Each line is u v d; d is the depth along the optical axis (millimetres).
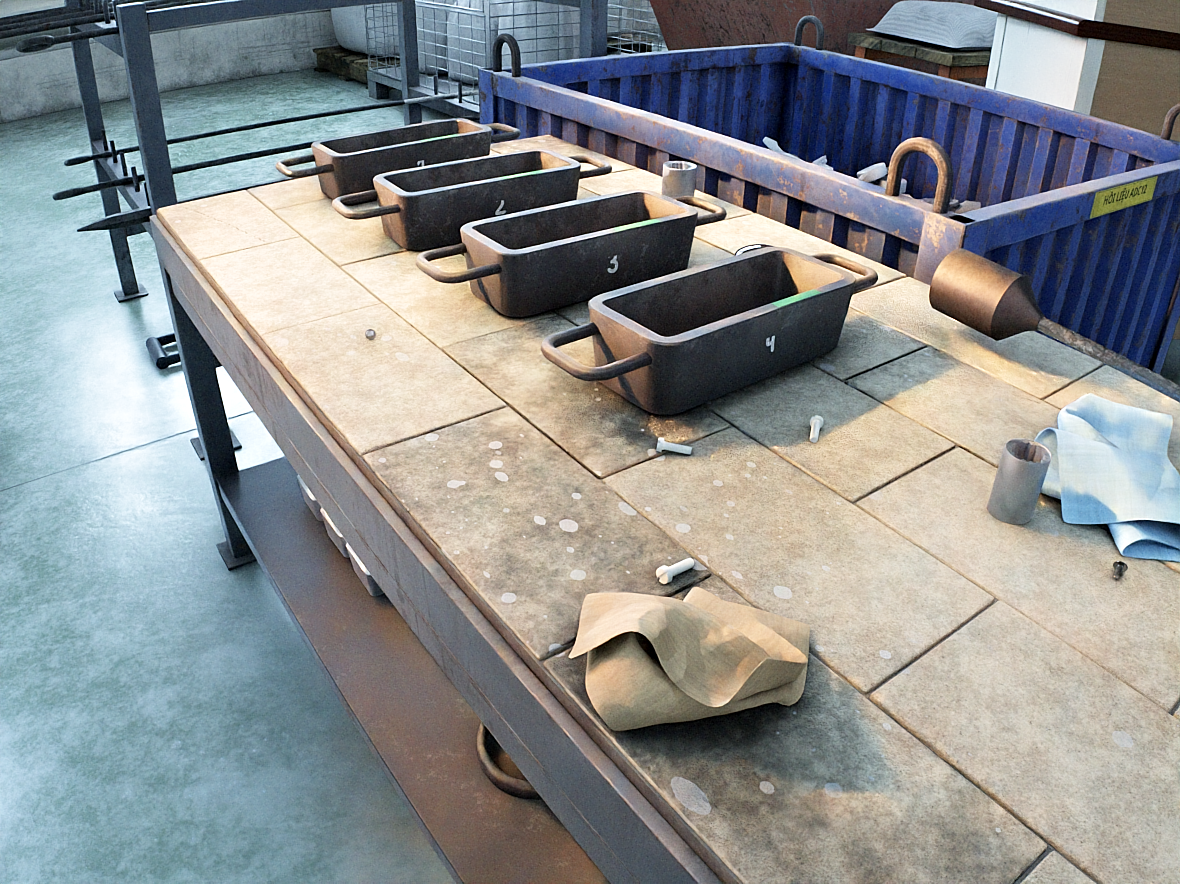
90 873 886
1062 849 352
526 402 668
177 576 1315
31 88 4224
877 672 445
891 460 609
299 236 977
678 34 3541
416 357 726
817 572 511
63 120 4162
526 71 1568
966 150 1634
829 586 500
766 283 777
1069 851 350
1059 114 1452
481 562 514
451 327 777
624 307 685
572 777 437
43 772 995
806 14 2850
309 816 975
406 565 558
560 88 1389
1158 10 1377
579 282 804
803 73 1899
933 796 379
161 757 1031
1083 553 524
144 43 1227
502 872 760
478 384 689
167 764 1023
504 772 854
